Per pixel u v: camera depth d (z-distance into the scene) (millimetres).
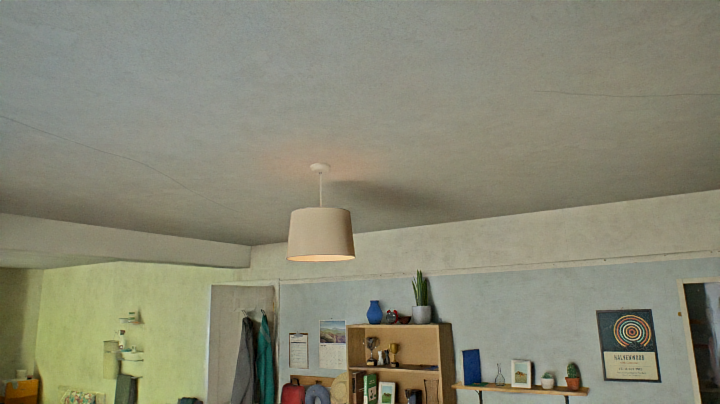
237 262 4541
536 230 3281
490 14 983
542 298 3175
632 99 1428
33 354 6709
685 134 1757
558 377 3028
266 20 983
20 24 952
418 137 1725
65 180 2148
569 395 2802
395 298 3768
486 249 3447
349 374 3536
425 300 3462
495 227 3442
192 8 932
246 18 973
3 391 6008
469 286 3463
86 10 920
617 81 1305
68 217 3024
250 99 1363
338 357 3941
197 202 2691
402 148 1844
